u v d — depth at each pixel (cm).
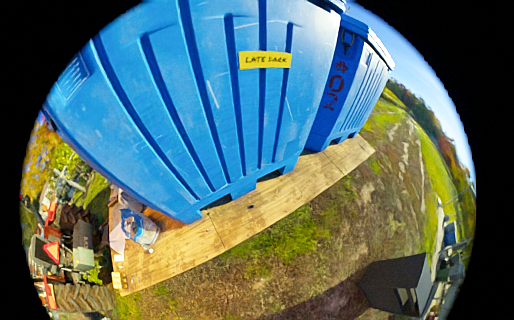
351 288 103.9
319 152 110.8
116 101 12.3
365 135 218.5
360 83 40.0
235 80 25.7
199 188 58.8
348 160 107.0
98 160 18.7
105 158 20.3
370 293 81.7
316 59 22.5
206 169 51.2
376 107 362.9
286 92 34.8
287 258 126.6
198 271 125.5
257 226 85.3
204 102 28.3
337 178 98.2
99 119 11.8
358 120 86.0
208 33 9.9
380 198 148.3
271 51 18.8
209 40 11.8
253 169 69.6
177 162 39.9
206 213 90.4
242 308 108.2
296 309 103.5
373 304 78.5
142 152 28.4
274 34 13.2
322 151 111.4
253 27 10.6
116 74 7.0
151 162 33.2
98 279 104.8
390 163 182.2
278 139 57.7
